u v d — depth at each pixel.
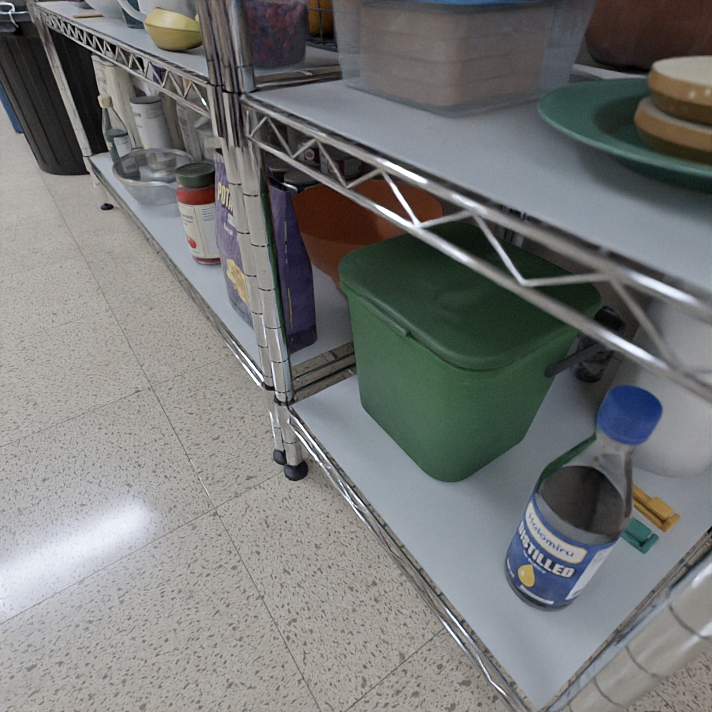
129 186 1.109
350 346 0.950
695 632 0.197
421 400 0.457
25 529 0.650
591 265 0.176
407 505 0.496
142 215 1.056
